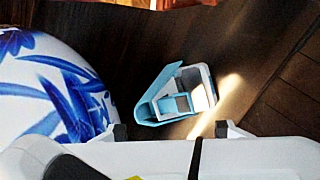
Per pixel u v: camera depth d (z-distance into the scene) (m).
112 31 0.356
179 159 0.172
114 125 0.241
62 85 0.239
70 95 0.240
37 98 0.223
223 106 0.317
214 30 0.292
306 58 1.080
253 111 1.255
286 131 1.213
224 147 0.181
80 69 0.263
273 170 0.157
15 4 0.428
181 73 0.315
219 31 0.290
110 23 0.354
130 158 0.176
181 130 0.356
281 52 0.268
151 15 0.322
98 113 0.256
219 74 0.306
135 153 0.181
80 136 0.237
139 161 0.172
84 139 0.240
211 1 0.186
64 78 0.243
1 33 0.253
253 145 0.181
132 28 0.341
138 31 0.338
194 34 0.305
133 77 0.365
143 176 0.163
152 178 0.136
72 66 0.258
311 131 1.163
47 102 0.226
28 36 0.258
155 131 0.378
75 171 0.079
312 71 1.085
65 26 0.393
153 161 0.171
